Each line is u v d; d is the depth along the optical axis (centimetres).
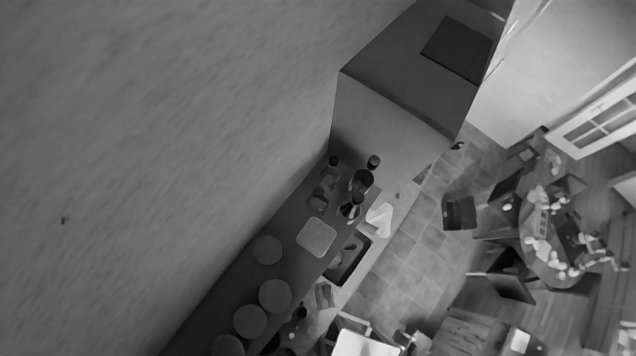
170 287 51.1
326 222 92.0
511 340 129.7
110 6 13.0
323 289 159.8
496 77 240.2
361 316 232.3
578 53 155.4
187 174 34.2
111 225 25.8
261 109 40.8
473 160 298.4
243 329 59.0
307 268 85.8
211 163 38.0
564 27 150.0
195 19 19.9
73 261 22.5
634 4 96.5
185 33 20.0
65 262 21.4
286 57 36.8
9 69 9.6
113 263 29.5
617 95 191.2
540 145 252.8
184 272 53.4
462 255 253.6
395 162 74.4
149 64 19.0
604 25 123.3
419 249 257.2
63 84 13.4
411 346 212.2
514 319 223.3
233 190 50.9
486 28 68.7
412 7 70.5
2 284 14.8
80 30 12.3
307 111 58.3
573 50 157.2
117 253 29.3
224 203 50.9
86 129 17.1
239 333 58.5
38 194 15.5
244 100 35.2
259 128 44.4
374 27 58.4
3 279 14.8
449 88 56.8
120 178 23.5
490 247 256.0
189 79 24.2
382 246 172.4
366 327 228.0
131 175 24.8
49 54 11.4
